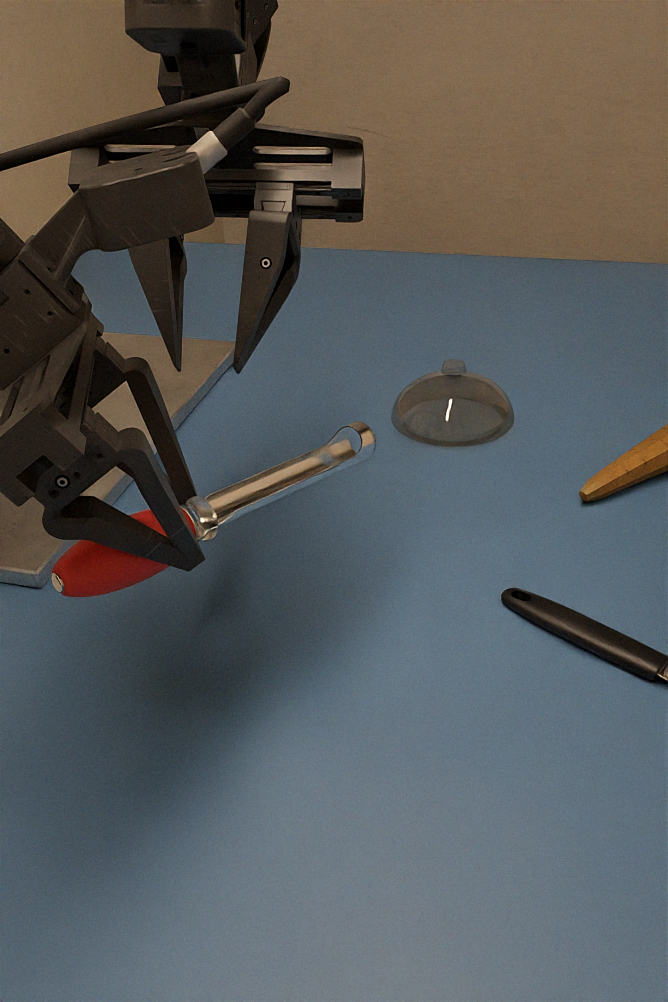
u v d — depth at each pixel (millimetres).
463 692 516
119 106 1523
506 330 942
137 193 340
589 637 535
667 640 545
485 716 500
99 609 592
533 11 1579
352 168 453
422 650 546
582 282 1049
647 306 980
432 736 490
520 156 1715
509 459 727
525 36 1604
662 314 960
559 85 1630
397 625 566
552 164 1706
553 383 836
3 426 332
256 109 354
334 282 1083
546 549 625
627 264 1092
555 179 1719
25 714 516
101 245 351
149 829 448
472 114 1700
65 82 1373
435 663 537
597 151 1671
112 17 1469
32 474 346
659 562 608
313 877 422
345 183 451
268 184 453
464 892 412
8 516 661
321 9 1679
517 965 383
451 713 503
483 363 878
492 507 671
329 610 581
